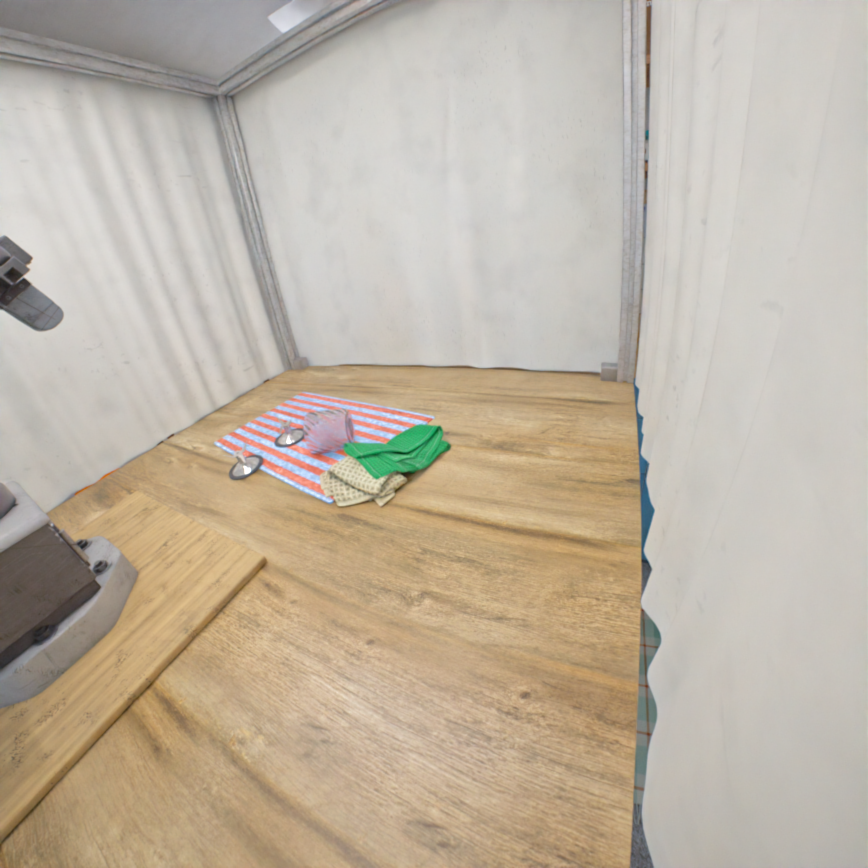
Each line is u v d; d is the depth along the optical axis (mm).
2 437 549
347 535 492
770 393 131
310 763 246
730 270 174
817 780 71
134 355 785
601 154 635
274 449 734
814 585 93
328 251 1011
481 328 941
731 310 180
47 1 804
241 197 966
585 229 724
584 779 219
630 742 234
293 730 270
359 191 872
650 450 533
